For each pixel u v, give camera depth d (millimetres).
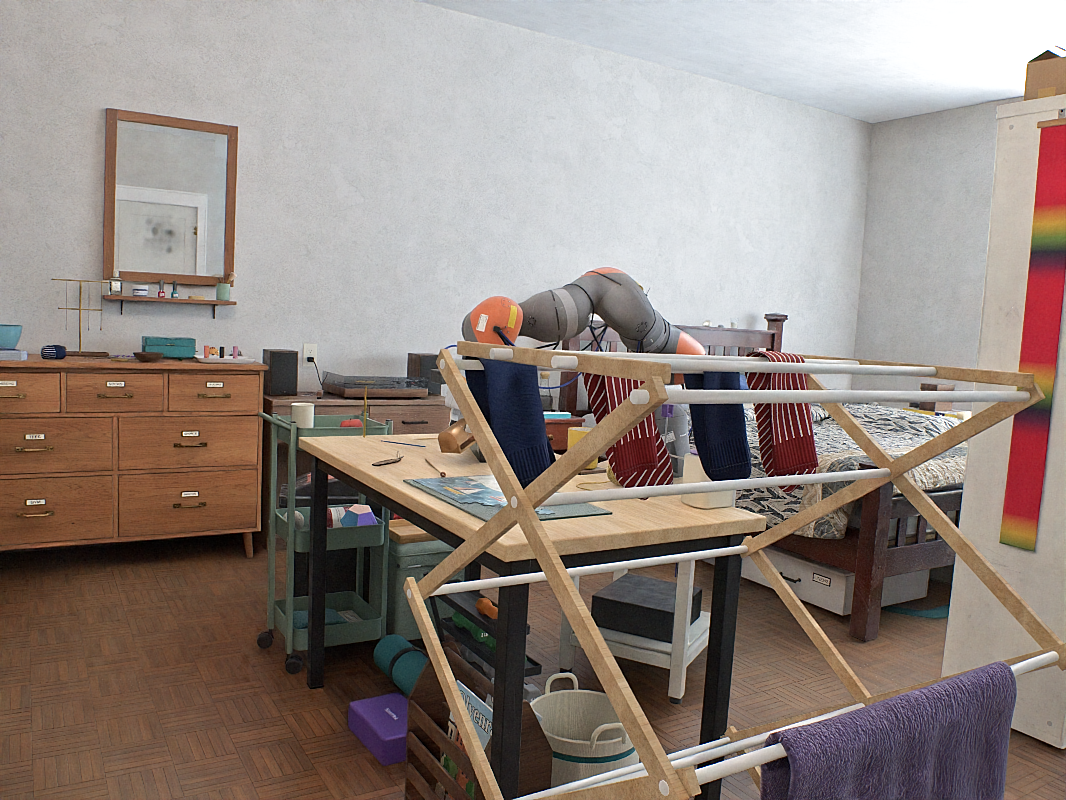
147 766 1975
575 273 4923
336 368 4242
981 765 936
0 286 3440
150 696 2335
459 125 4439
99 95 3549
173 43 3677
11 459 3136
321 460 2361
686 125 5229
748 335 5475
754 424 4090
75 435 3245
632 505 1746
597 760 1849
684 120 5217
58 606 2967
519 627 1457
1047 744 2312
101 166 3587
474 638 2484
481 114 4498
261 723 2228
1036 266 2321
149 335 3768
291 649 2545
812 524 3285
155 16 3625
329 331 4202
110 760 1988
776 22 4248
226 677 2492
